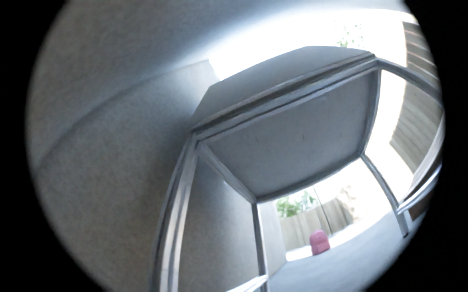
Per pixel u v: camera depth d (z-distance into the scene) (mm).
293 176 601
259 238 492
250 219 931
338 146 498
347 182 3157
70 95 77
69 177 91
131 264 103
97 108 233
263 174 567
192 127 423
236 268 411
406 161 602
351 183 2863
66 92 63
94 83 135
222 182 822
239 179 582
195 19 224
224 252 441
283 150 481
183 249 287
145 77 445
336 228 3165
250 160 504
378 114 1319
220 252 420
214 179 748
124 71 223
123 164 276
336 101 362
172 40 275
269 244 1013
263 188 650
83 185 124
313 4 404
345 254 395
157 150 441
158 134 480
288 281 375
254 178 583
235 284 303
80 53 51
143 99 456
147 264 142
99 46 78
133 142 345
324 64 330
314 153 508
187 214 416
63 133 98
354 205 2604
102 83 167
